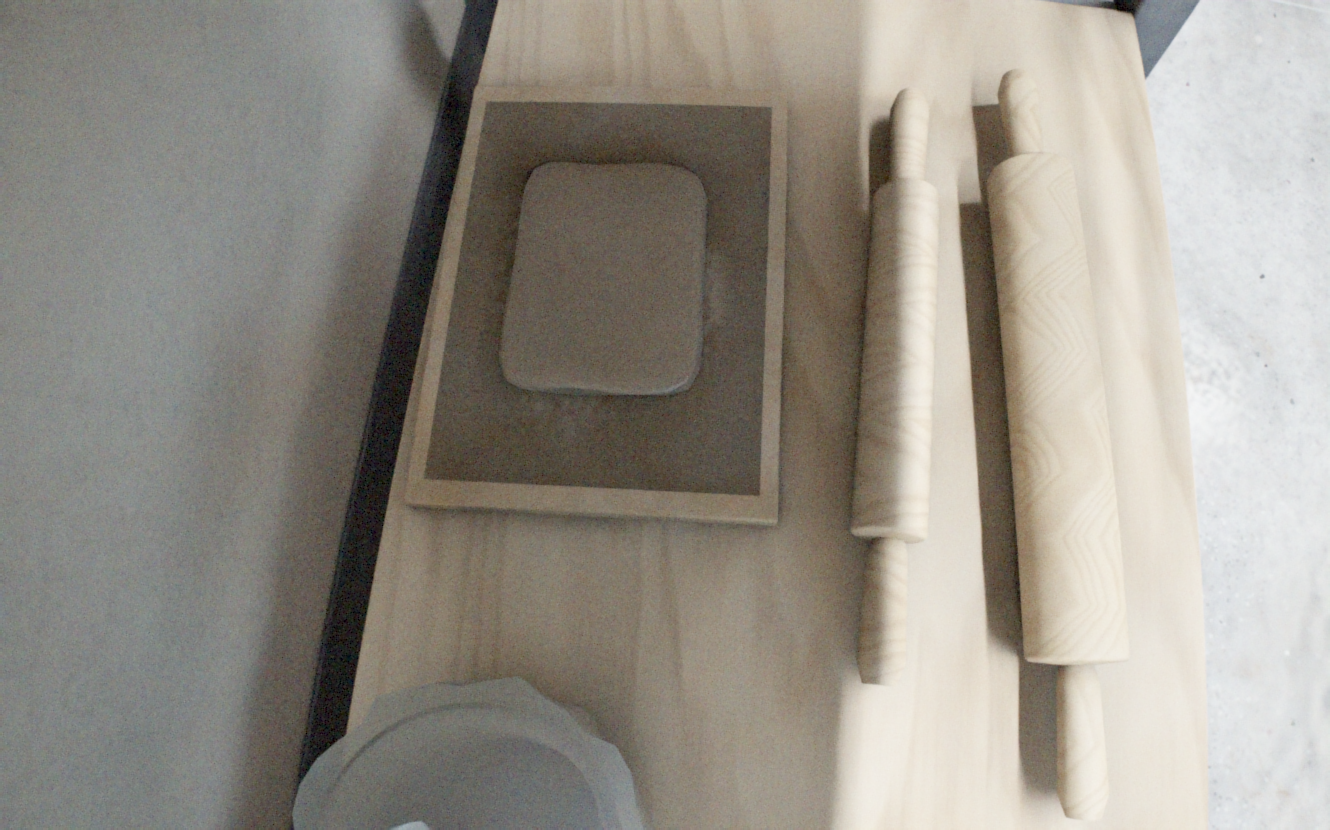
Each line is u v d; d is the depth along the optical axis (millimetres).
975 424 466
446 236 515
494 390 467
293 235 497
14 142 278
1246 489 686
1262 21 844
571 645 437
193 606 423
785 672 429
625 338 460
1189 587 434
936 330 484
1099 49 545
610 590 445
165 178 372
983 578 440
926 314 447
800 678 428
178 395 400
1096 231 501
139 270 362
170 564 402
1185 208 772
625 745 421
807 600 440
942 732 417
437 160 713
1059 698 394
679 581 445
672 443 454
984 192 512
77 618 335
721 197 500
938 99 534
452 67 726
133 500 371
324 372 554
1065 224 445
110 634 358
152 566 387
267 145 457
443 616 444
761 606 440
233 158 425
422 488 451
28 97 281
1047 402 418
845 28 555
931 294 453
